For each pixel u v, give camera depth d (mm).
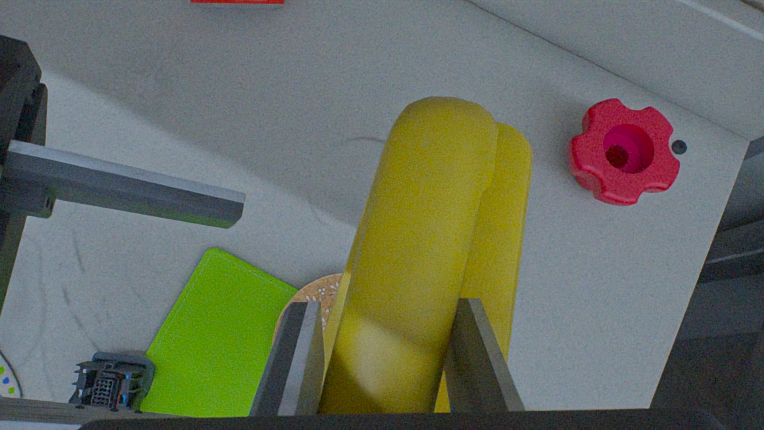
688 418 82
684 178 439
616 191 371
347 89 438
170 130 423
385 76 442
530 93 446
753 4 364
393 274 132
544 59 453
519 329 407
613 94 450
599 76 452
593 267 420
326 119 432
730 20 355
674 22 376
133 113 424
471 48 451
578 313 412
